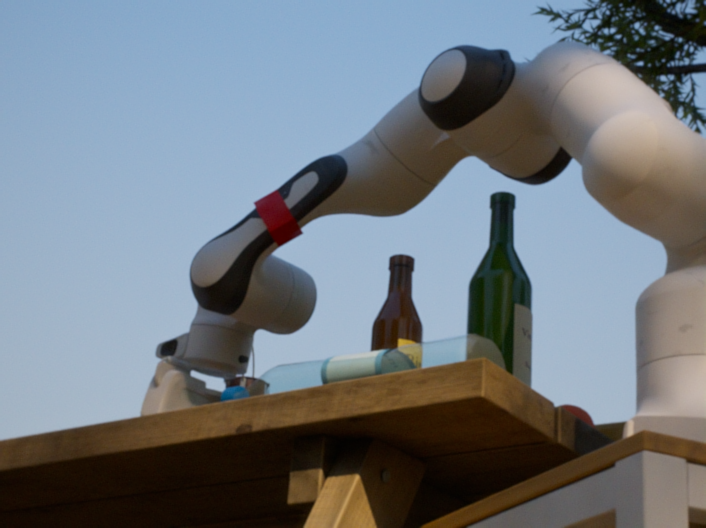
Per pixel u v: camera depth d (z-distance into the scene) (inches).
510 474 56.39
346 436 53.00
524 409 50.15
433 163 65.12
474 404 48.49
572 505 41.26
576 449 53.11
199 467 58.49
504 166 63.03
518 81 60.10
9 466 60.93
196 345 70.16
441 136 64.47
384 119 65.96
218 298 66.07
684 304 48.84
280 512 64.87
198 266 66.64
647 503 37.66
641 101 54.17
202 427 54.99
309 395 52.37
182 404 68.34
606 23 175.25
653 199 49.66
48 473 61.03
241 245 65.98
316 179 65.35
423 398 49.20
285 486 60.45
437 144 64.47
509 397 49.35
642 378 49.15
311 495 51.97
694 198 50.15
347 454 52.76
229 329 70.21
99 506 66.11
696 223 50.94
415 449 54.00
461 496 60.43
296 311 68.78
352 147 66.32
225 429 54.22
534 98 59.33
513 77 60.16
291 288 68.29
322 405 51.80
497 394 48.63
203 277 66.21
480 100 59.69
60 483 62.52
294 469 52.94
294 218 65.19
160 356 72.04
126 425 57.59
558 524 41.77
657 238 52.17
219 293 65.94
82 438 58.86
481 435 51.77
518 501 44.34
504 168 63.27
